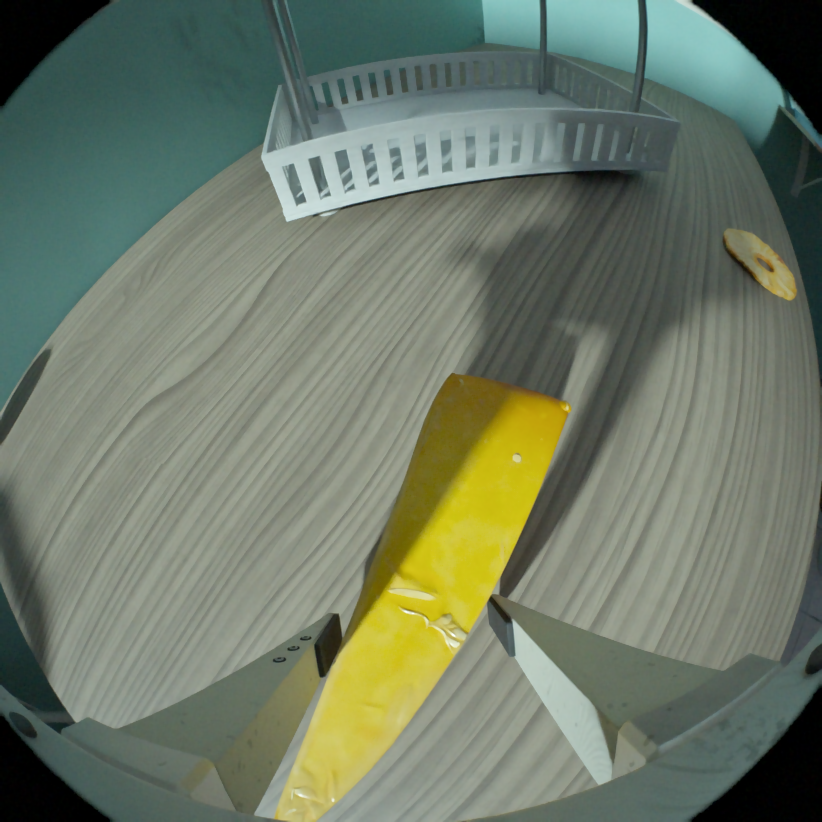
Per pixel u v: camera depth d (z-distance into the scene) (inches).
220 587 5.91
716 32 7.54
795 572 4.31
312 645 3.81
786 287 7.29
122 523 6.67
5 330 8.59
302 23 11.73
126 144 9.57
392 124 7.80
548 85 13.47
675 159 11.05
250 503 6.60
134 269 11.08
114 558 6.31
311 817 2.86
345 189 9.88
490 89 13.61
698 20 7.97
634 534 5.49
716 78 13.53
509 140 8.57
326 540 6.14
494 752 4.20
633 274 8.10
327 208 9.62
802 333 6.69
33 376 9.58
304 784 3.15
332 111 13.71
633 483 5.88
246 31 10.05
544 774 3.85
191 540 6.37
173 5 6.20
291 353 8.10
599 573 5.30
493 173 9.51
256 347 8.33
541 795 3.64
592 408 6.64
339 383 7.57
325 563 5.96
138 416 7.91
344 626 5.44
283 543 6.19
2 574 6.19
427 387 7.28
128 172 10.37
